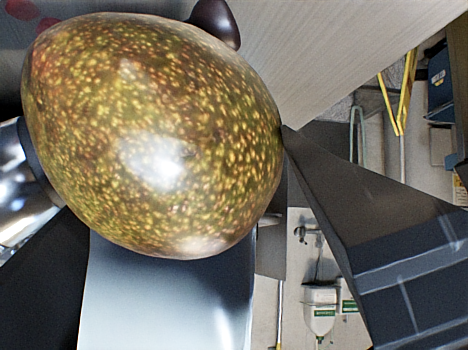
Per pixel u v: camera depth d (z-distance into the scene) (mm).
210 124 125
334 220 88
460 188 2350
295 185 2754
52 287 138
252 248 379
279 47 276
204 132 124
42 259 137
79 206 138
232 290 364
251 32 257
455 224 74
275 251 2232
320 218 113
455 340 67
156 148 121
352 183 98
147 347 379
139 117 121
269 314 2619
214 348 363
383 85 1518
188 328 366
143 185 123
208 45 137
